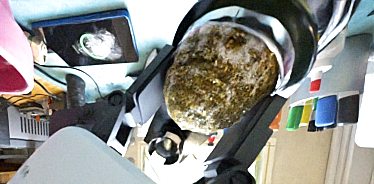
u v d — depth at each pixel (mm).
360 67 169
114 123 57
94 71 260
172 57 61
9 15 82
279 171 440
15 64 89
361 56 168
